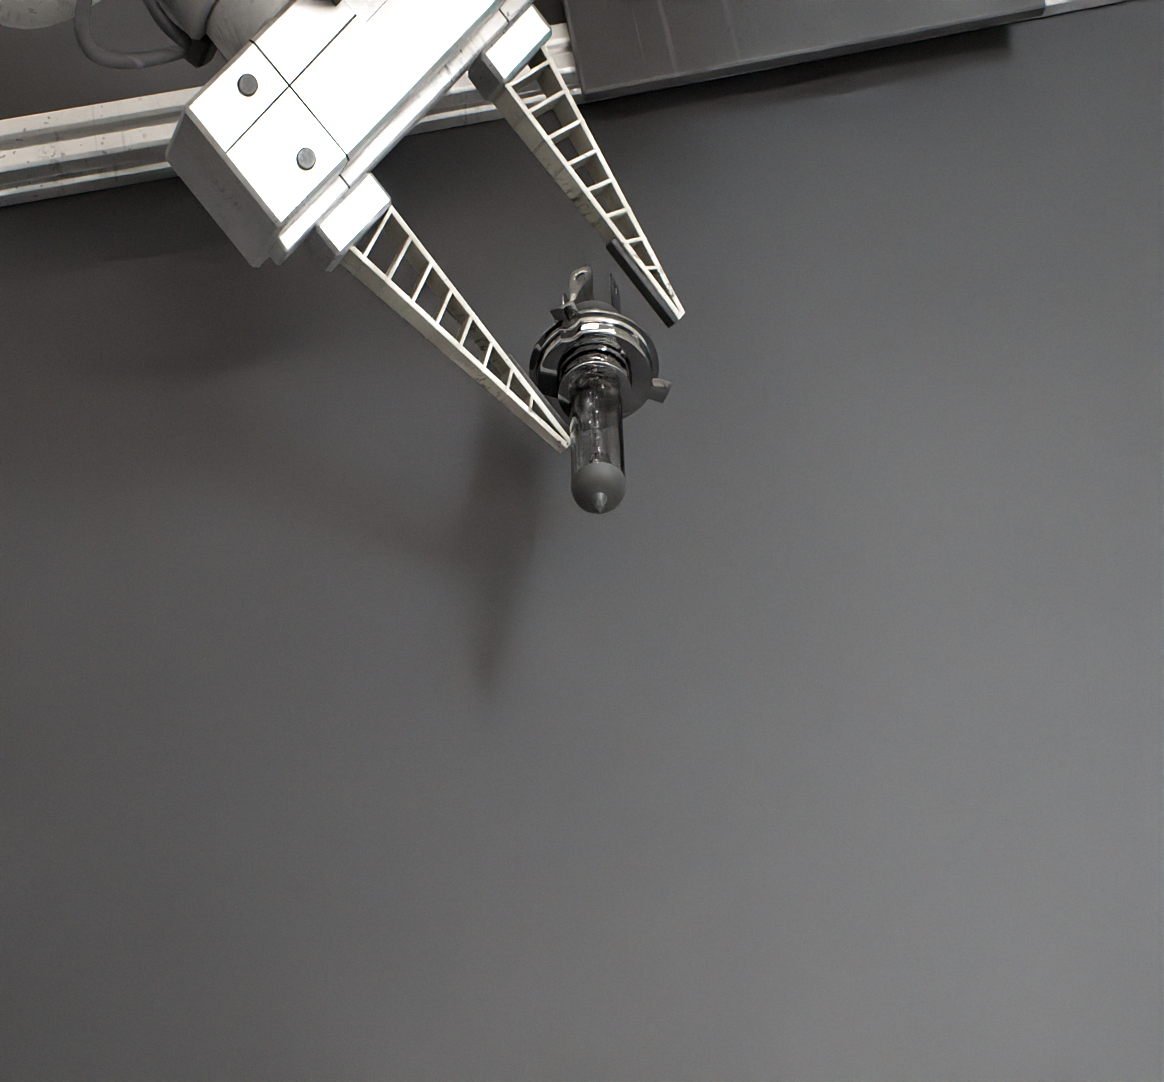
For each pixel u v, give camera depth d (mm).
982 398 812
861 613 777
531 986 723
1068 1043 718
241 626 773
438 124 852
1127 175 851
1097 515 793
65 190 839
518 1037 716
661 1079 711
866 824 746
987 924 733
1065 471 800
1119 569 785
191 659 768
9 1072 711
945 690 766
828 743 758
